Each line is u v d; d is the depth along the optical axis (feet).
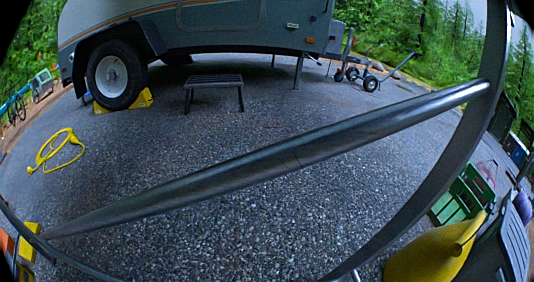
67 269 0.704
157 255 1.353
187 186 0.196
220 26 3.503
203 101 4.183
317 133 0.195
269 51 4.394
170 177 2.179
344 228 1.893
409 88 13.738
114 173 2.017
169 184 0.202
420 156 3.442
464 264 1.077
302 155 0.192
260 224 1.853
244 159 0.198
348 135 0.189
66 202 1.333
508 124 10.049
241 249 1.598
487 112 0.210
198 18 3.240
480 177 1.700
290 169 0.200
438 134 5.064
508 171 4.197
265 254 1.588
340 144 0.192
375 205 2.195
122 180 1.960
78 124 2.904
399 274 1.145
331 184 2.446
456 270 0.673
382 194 2.371
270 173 0.196
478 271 0.731
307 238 1.770
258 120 3.646
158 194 0.199
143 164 2.274
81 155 2.115
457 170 0.331
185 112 3.488
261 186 2.285
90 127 2.853
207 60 8.926
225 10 3.270
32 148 1.684
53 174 1.543
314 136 0.194
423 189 0.459
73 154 2.074
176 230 1.624
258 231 1.783
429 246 0.931
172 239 1.533
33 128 2.364
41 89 4.720
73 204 1.374
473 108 0.256
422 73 27.963
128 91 3.289
